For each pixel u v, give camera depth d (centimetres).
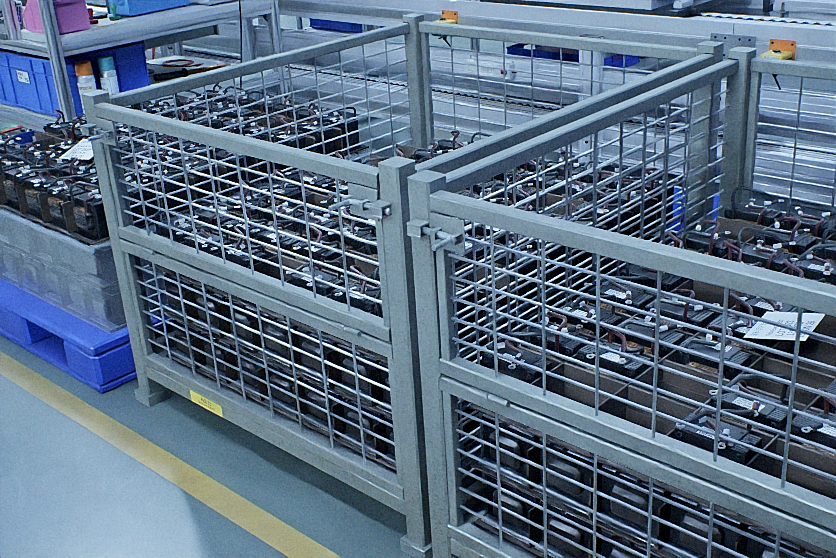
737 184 254.2
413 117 329.0
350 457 219.4
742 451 154.4
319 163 190.8
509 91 487.8
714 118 258.0
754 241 232.1
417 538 210.2
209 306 252.5
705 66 248.1
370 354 210.7
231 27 519.1
